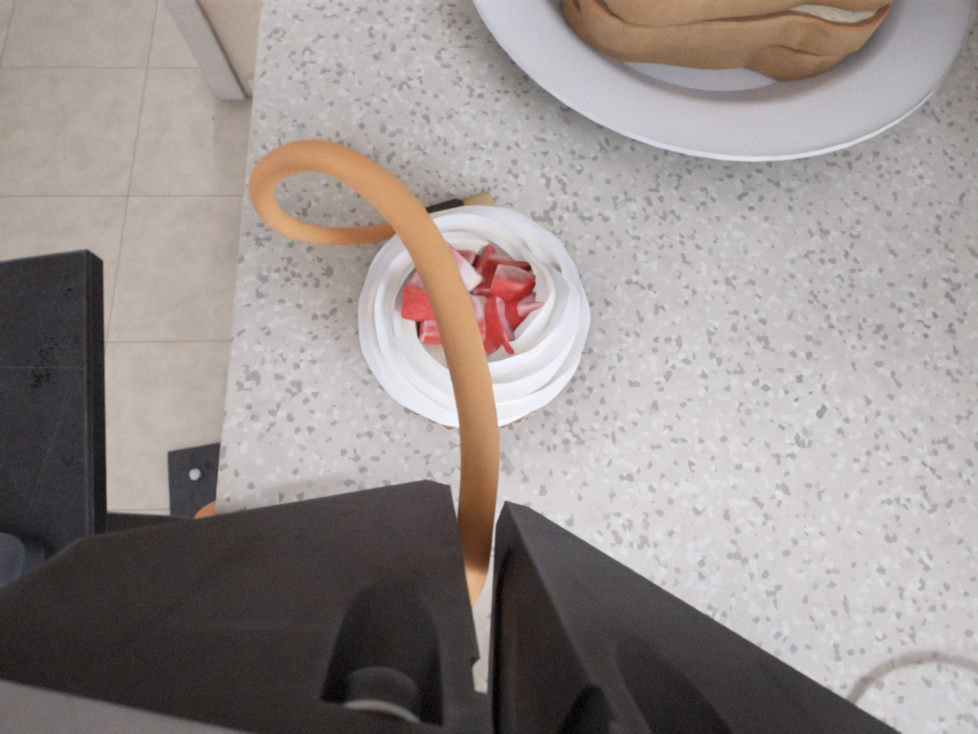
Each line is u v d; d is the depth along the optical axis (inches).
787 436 7.99
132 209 47.65
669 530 7.61
